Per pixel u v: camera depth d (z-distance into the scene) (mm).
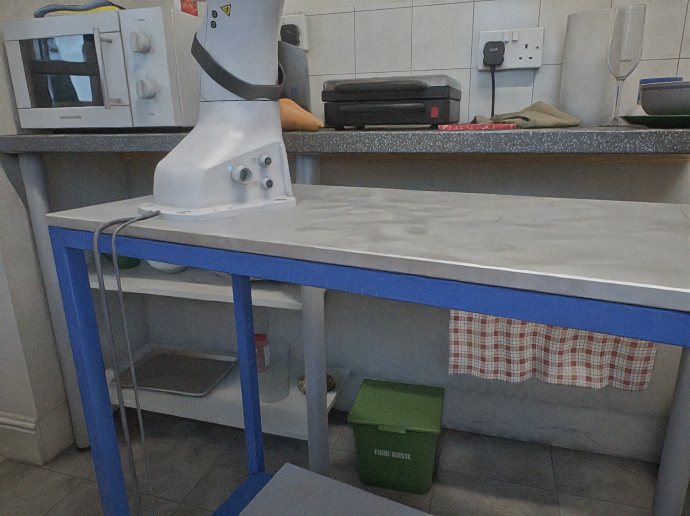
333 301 1501
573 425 1379
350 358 1538
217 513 1002
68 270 650
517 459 1360
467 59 1197
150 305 1724
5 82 1194
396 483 1241
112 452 746
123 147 1052
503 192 1264
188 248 536
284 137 936
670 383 1269
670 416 920
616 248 429
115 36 1052
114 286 1287
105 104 1055
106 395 725
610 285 347
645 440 1330
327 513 868
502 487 1259
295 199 667
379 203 675
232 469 1341
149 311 1733
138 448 1434
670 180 1145
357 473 1318
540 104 1074
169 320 1717
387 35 1237
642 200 1174
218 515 996
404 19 1215
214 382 1480
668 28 1061
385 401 1274
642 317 344
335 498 902
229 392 1427
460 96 1102
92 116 1126
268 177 656
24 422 1348
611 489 1245
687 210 589
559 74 1147
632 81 1107
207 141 614
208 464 1362
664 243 442
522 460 1356
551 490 1246
